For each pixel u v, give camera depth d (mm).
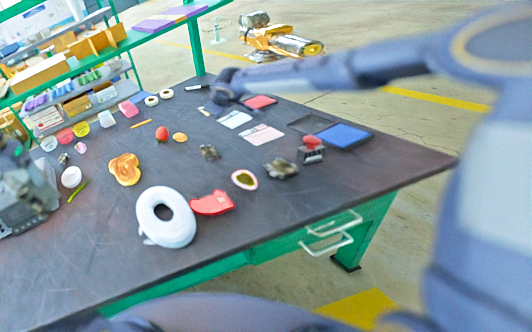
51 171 891
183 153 756
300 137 626
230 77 438
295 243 585
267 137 669
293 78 311
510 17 157
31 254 666
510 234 143
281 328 293
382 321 191
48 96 2675
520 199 142
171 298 366
